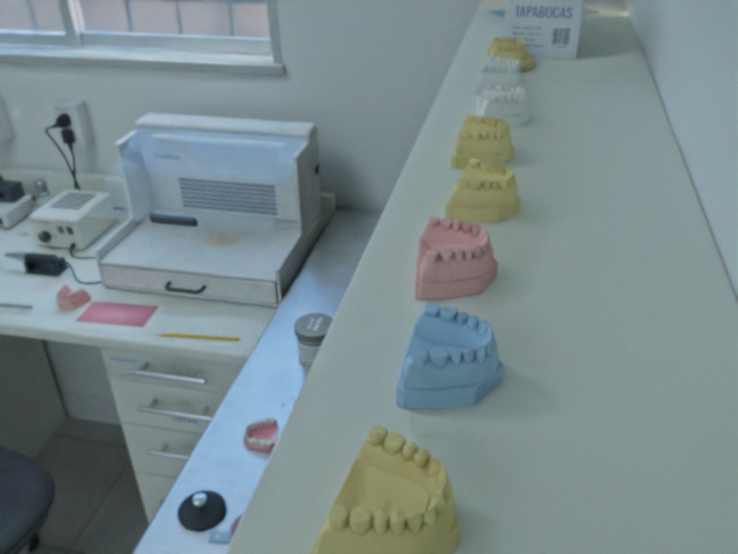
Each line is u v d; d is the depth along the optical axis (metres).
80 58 1.726
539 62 1.006
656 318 0.473
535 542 0.325
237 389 1.205
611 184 0.654
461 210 0.589
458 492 0.350
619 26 1.184
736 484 0.352
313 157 1.599
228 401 1.180
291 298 1.441
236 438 1.107
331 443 0.380
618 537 0.327
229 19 1.702
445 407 0.402
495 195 0.584
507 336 0.459
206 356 1.388
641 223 0.588
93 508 2.119
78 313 1.496
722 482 0.353
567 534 0.328
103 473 2.236
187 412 1.536
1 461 1.643
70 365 2.338
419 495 0.326
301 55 1.623
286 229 1.642
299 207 1.541
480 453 0.372
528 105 0.847
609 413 0.396
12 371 2.153
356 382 0.422
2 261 1.687
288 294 1.454
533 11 0.994
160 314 1.487
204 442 1.101
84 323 1.464
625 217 0.597
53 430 2.381
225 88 1.706
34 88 1.821
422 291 0.491
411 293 0.504
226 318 1.471
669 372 0.426
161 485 1.689
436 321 0.428
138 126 1.628
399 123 1.656
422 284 0.489
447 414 0.398
